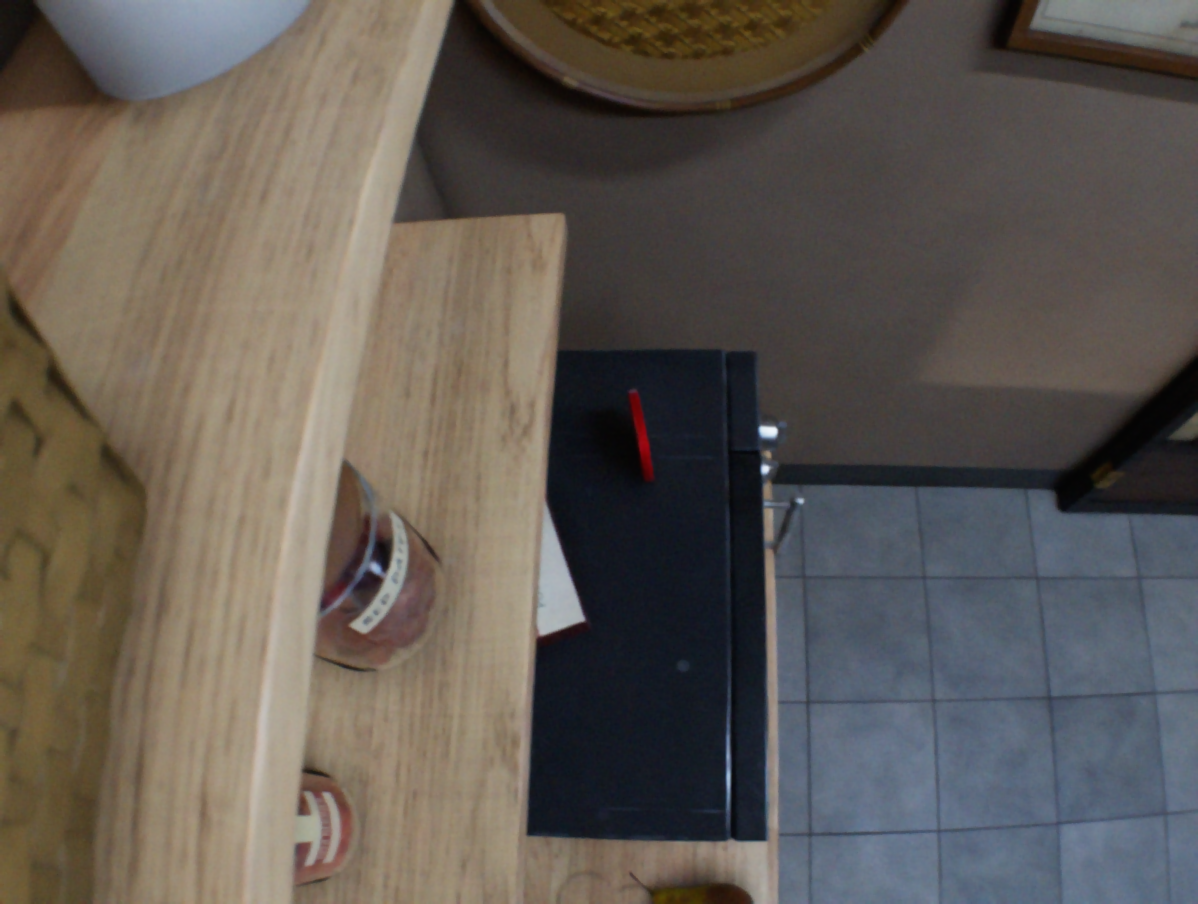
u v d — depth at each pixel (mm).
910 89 781
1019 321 1204
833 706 1741
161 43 228
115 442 198
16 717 133
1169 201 892
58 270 223
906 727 1718
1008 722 1708
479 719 477
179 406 201
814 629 1799
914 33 707
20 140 250
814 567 1845
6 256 228
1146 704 1699
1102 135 805
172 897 159
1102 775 1655
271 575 183
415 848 453
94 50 226
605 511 699
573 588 644
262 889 165
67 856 150
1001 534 1851
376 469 535
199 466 194
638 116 845
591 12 678
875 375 1402
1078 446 1638
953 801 1660
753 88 746
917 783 1677
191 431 198
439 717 479
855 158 895
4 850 127
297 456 193
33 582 137
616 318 1255
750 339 1306
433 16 264
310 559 198
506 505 521
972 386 1419
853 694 1747
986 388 1423
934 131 839
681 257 1101
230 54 246
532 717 644
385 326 573
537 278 580
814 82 716
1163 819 1611
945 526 1864
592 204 995
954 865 1615
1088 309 1152
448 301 577
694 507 697
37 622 140
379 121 232
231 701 174
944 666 1757
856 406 1519
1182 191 870
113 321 213
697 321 1259
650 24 692
